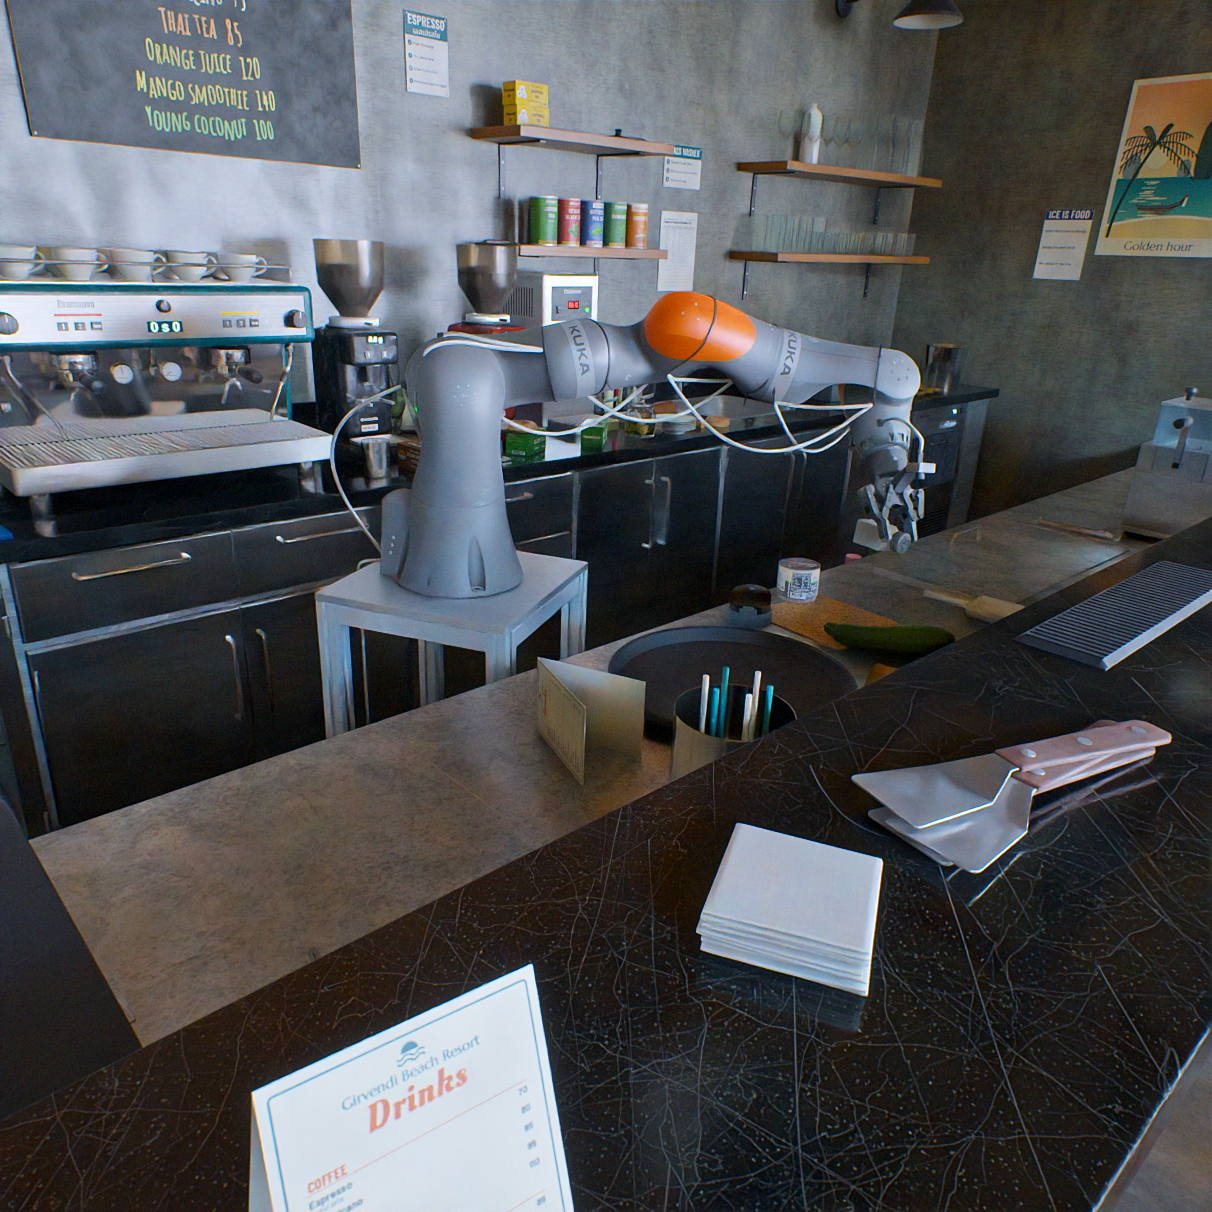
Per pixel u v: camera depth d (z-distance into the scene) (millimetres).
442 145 2969
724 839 679
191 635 2164
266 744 2381
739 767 773
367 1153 326
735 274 4059
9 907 734
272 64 2557
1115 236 4147
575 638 1909
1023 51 4275
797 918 558
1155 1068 506
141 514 2059
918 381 1711
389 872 942
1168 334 4090
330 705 1745
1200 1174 1672
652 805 716
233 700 2283
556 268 3405
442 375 1541
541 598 1684
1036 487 4642
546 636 2948
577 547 2926
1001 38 4331
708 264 3929
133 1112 457
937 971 564
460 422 1559
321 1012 517
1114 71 4035
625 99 3397
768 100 3888
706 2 3521
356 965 550
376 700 2573
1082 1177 445
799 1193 430
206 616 2175
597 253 3184
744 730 901
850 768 779
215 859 952
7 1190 421
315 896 905
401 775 1110
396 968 549
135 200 2443
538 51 3104
